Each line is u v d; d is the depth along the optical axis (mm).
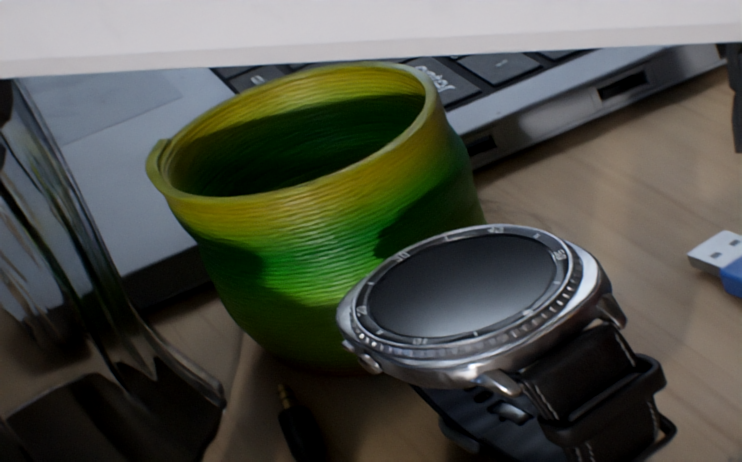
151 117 465
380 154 298
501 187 390
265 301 321
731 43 148
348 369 331
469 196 325
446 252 276
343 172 296
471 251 273
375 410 322
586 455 254
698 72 407
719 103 394
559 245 265
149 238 393
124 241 396
